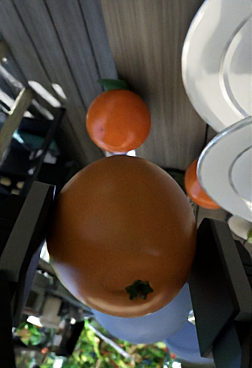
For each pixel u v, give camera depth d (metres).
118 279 0.091
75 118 2.025
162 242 0.089
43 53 1.602
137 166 0.101
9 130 1.765
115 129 0.370
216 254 0.099
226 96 0.352
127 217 0.089
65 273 0.098
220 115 0.375
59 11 1.359
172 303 1.222
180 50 0.340
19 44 1.593
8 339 0.062
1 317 0.066
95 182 0.097
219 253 0.098
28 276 0.083
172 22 0.314
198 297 0.105
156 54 0.354
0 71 1.819
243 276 0.093
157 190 0.096
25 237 0.085
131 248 0.087
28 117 1.957
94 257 0.090
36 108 2.047
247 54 0.302
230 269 0.094
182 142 0.483
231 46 0.297
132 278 0.091
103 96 0.381
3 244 0.086
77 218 0.094
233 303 0.084
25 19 1.446
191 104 0.407
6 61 1.730
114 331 1.275
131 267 0.089
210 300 0.097
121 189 0.093
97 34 1.409
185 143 0.484
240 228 0.678
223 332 0.088
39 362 3.358
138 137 0.383
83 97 1.820
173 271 0.093
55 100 1.918
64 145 2.105
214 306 0.093
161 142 0.499
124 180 0.095
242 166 0.260
